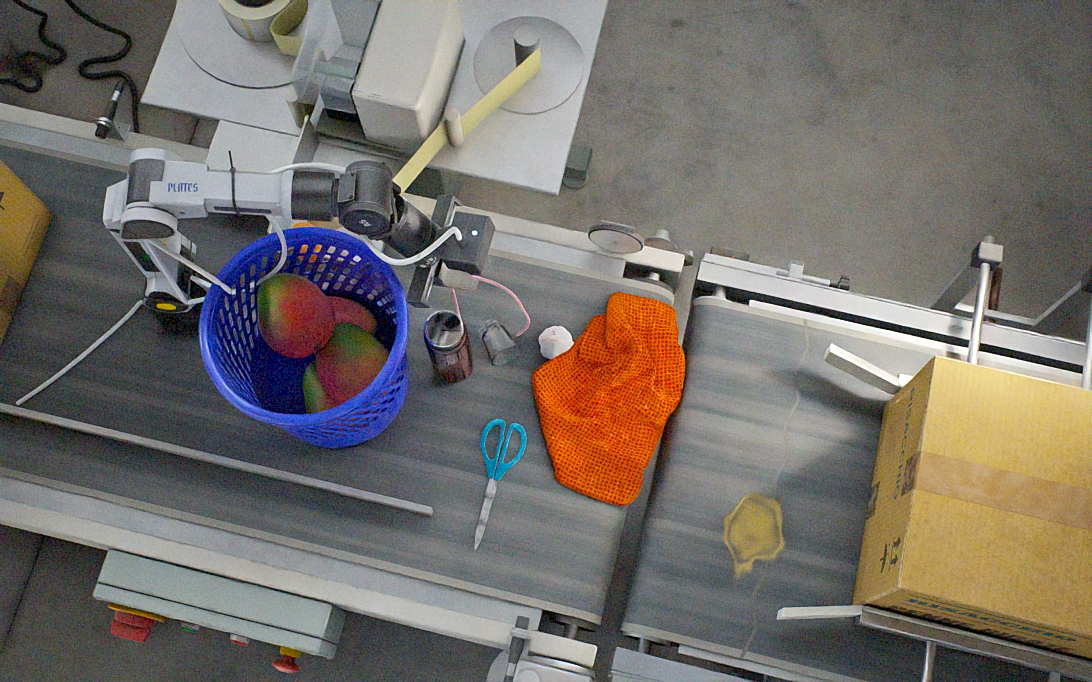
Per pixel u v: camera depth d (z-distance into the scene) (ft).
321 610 5.628
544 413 5.785
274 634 5.597
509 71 6.234
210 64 6.262
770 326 5.995
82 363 5.969
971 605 4.782
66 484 5.786
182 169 4.713
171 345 5.993
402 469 5.793
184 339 6.002
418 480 5.776
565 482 5.748
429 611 5.603
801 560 5.645
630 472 5.735
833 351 5.679
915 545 4.852
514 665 5.357
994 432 4.987
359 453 5.818
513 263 6.108
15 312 6.053
